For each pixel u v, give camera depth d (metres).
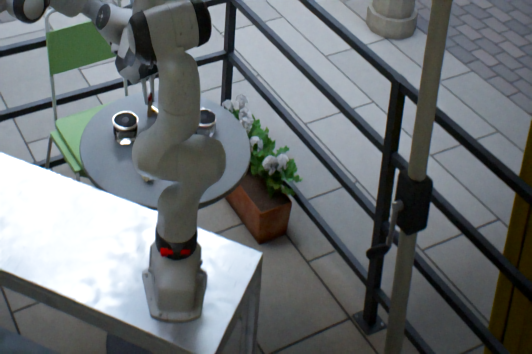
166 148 2.353
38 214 2.775
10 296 3.645
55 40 3.703
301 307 3.670
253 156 4.053
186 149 2.399
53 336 3.493
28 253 2.642
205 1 4.177
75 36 3.748
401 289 2.606
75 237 2.702
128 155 3.093
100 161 3.060
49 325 3.535
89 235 2.711
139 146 2.412
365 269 3.626
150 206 2.891
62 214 2.780
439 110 3.077
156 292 2.492
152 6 2.326
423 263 3.269
